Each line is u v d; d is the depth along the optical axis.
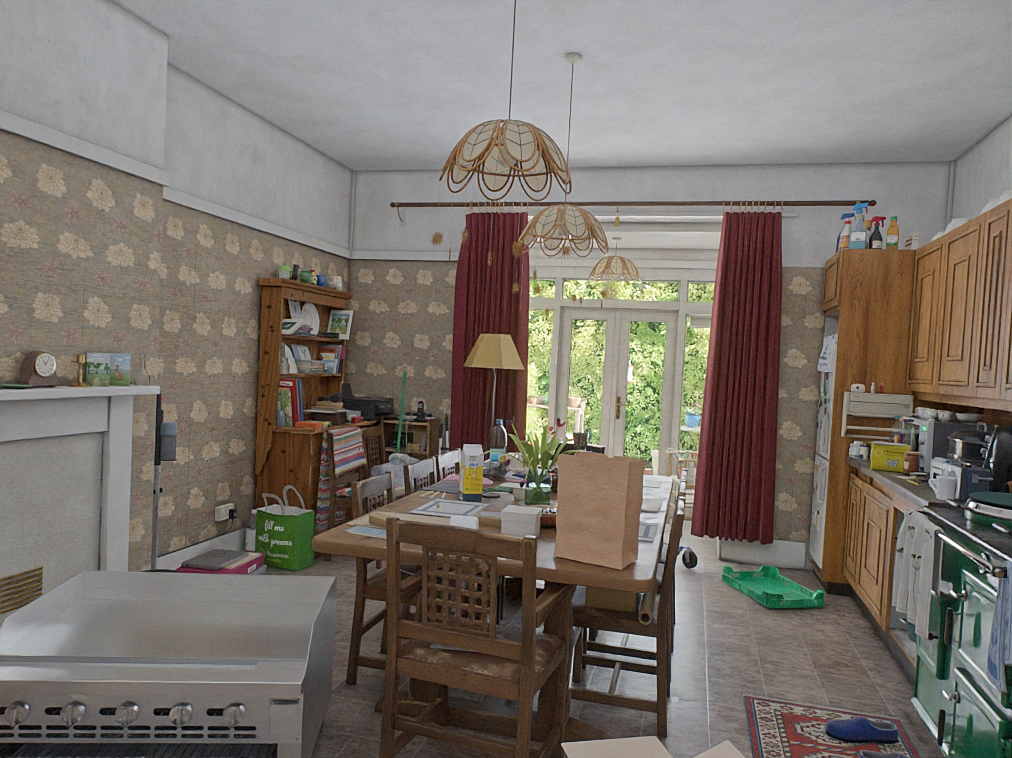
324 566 4.822
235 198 4.659
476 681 2.283
